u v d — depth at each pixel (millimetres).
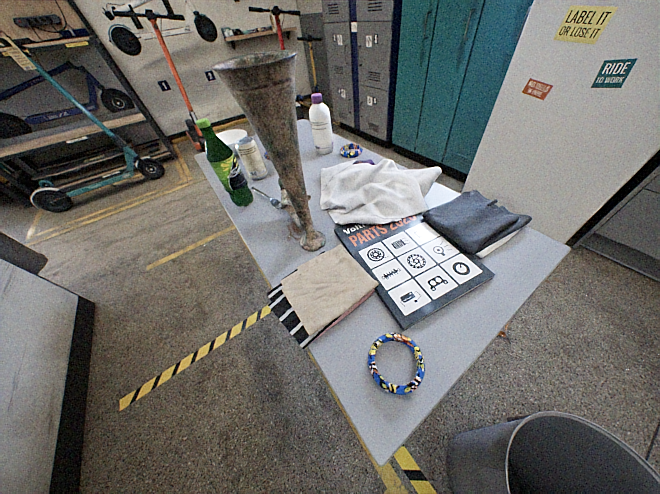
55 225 1943
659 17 727
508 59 1224
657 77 783
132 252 1626
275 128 314
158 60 2539
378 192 556
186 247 1612
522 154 1220
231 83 267
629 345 961
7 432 724
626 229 1099
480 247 448
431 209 517
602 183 1025
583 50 882
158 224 1827
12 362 836
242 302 1266
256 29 2843
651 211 1004
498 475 427
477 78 1383
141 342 1157
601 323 1030
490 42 1249
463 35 1332
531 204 1308
